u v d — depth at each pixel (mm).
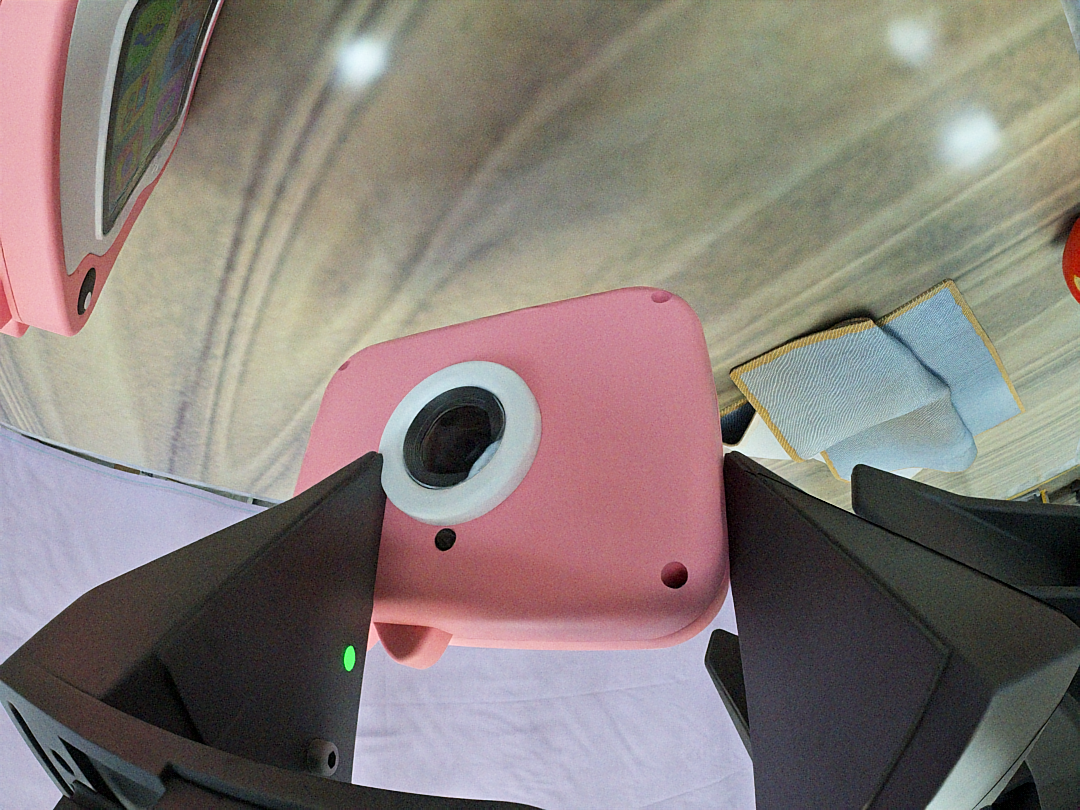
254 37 89
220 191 131
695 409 93
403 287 183
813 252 170
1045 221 134
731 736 661
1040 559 78
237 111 108
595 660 587
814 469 384
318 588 74
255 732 52
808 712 62
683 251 172
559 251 171
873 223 154
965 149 116
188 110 101
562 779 486
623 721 575
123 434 279
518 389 103
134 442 291
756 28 96
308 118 115
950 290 181
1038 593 64
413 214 152
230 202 136
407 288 184
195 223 141
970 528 83
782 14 91
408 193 145
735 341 222
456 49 103
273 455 315
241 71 97
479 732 461
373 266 172
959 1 69
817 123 120
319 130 120
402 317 199
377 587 97
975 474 458
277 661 60
